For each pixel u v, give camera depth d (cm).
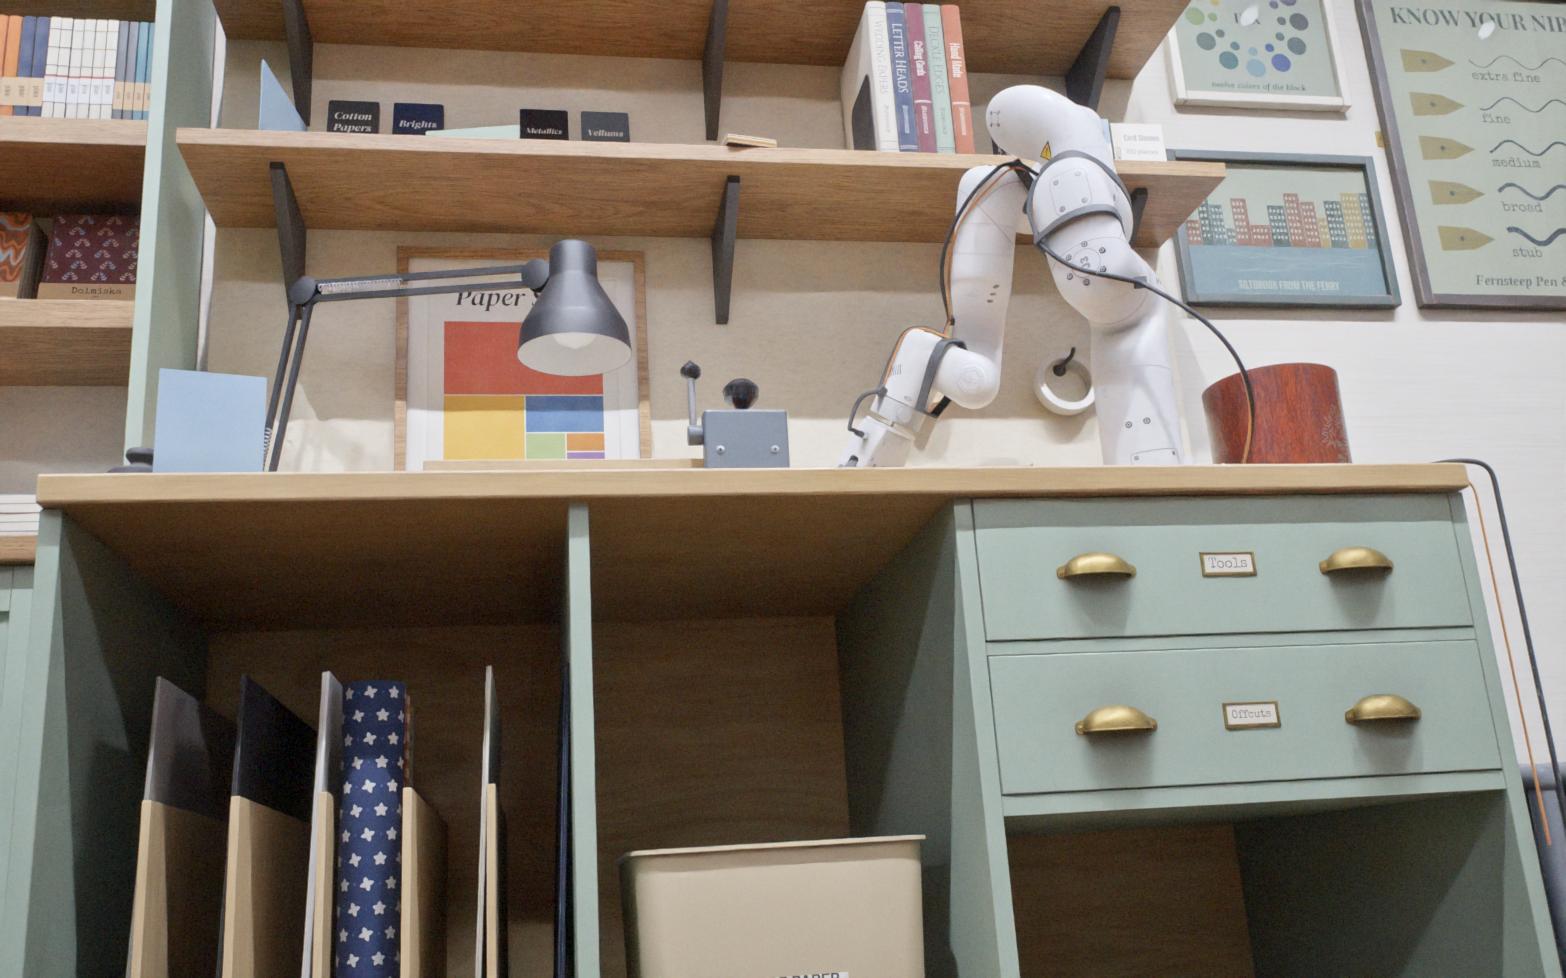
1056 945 194.6
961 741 142.9
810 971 137.2
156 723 132.3
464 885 183.7
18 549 146.4
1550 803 193.8
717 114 217.6
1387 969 167.2
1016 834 188.9
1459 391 235.3
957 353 189.8
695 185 199.7
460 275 182.0
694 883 137.3
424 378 200.8
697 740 194.3
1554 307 241.6
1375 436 230.0
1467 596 152.0
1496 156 249.9
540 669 193.4
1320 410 170.5
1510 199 247.6
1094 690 141.4
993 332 198.6
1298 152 243.8
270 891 143.9
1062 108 175.4
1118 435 162.4
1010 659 140.9
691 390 146.2
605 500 138.2
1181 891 199.8
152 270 176.9
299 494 132.0
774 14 214.1
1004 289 191.3
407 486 134.0
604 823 189.0
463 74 216.8
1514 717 219.7
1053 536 145.5
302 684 187.5
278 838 148.7
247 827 132.9
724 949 136.3
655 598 183.7
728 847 138.2
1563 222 248.2
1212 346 229.6
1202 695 143.3
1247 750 142.4
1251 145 242.5
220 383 140.9
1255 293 231.5
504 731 190.2
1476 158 249.0
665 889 136.7
